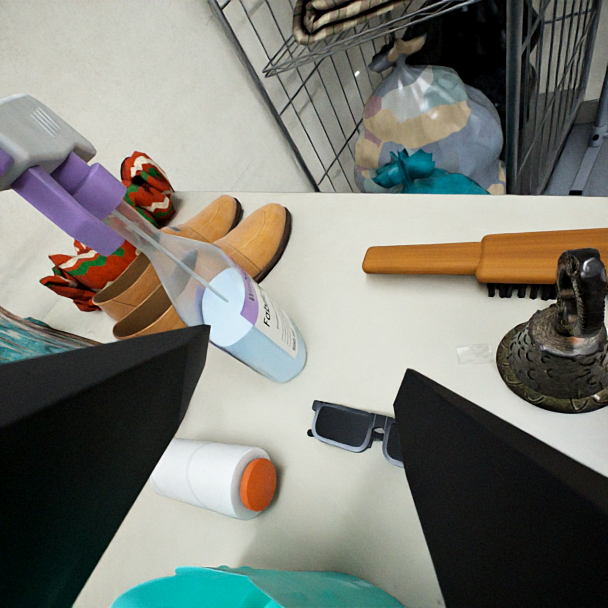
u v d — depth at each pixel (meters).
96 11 0.690
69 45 0.673
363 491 0.223
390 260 0.274
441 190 0.591
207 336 0.066
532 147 0.859
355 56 1.286
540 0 1.029
